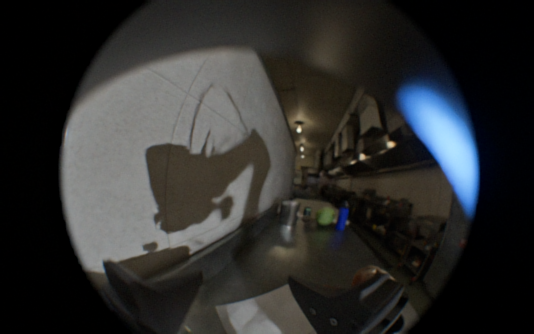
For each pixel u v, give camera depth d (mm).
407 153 1346
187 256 192
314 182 14207
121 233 64
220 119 273
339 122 3724
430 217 485
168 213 161
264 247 458
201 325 71
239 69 288
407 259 599
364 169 3706
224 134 299
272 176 803
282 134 947
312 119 4032
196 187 230
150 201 127
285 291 221
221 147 297
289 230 672
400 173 1838
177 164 179
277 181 963
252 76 370
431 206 672
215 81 219
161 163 146
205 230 258
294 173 2107
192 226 218
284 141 1051
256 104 446
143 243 100
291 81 2326
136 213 99
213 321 93
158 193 143
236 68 274
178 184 184
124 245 63
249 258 365
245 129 399
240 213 434
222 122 282
